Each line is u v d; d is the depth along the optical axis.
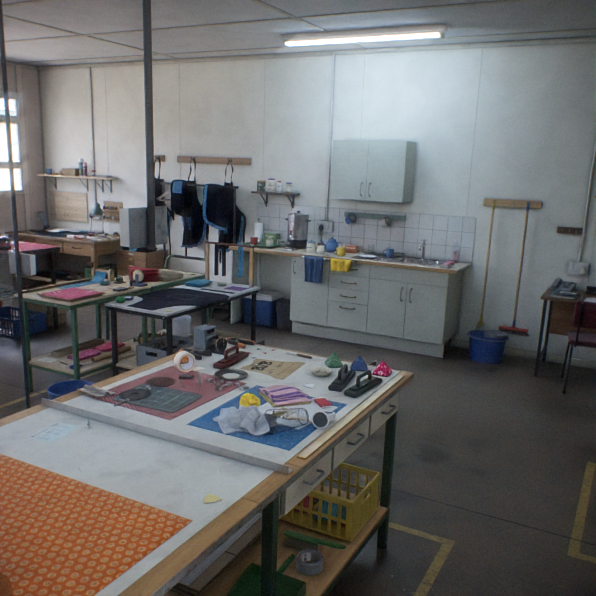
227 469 1.998
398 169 6.420
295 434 2.271
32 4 5.177
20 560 1.515
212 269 8.114
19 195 8.851
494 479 3.918
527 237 6.260
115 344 4.934
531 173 6.128
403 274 6.342
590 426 4.788
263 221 7.614
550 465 4.130
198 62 7.611
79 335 6.745
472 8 4.821
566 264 6.142
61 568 1.491
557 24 5.249
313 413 2.456
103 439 2.180
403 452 4.245
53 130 8.922
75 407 2.376
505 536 3.312
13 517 1.693
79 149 8.765
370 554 3.120
